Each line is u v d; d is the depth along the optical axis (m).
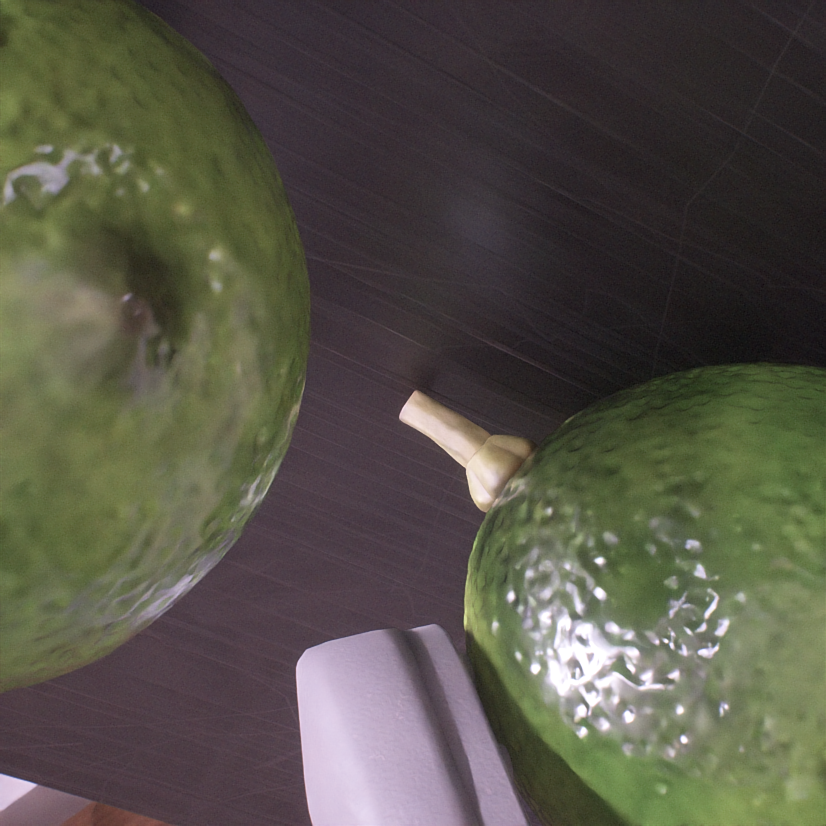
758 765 0.161
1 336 0.118
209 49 0.155
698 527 0.164
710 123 0.166
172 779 0.230
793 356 0.188
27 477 0.120
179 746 0.225
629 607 0.164
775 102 0.165
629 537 0.165
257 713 0.222
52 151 0.121
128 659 0.212
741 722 0.161
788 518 0.163
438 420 0.184
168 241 0.124
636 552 0.165
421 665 0.172
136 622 0.131
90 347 0.119
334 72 0.158
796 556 0.162
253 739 0.226
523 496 0.175
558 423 0.192
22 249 0.119
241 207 0.129
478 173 0.167
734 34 0.159
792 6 0.158
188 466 0.126
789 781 0.161
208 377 0.126
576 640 0.166
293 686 0.219
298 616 0.210
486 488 0.182
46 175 0.120
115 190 0.123
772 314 0.184
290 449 0.190
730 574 0.162
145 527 0.125
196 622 0.208
